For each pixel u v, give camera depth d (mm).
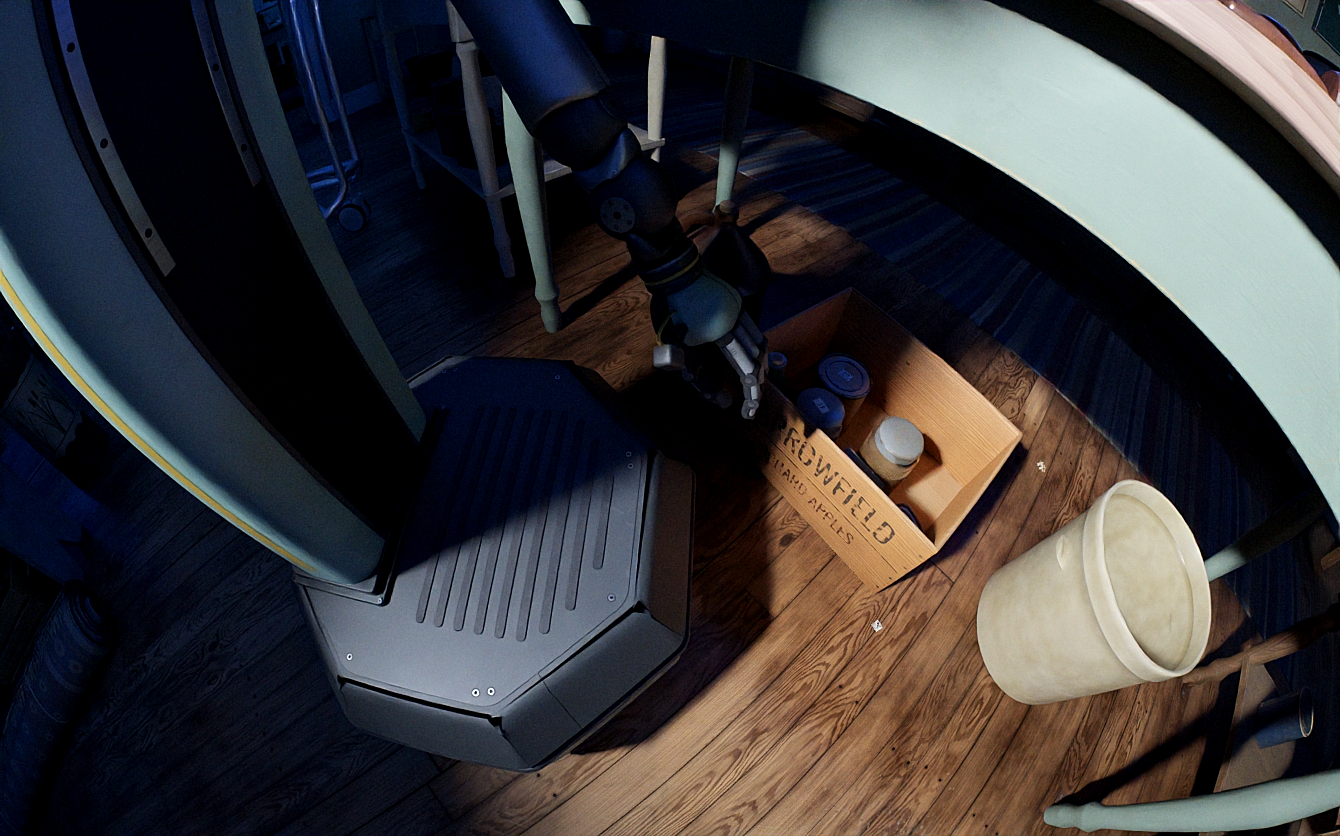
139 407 141
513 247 1146
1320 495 271
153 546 570
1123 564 576
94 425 613
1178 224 142
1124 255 178
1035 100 170
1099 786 491
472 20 232
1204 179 116
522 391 556
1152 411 1043
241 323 209
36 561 300
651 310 446
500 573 430
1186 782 448
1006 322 1158
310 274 270
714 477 807
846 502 652
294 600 595
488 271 1083
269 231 217
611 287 1069
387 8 766
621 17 341
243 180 179
